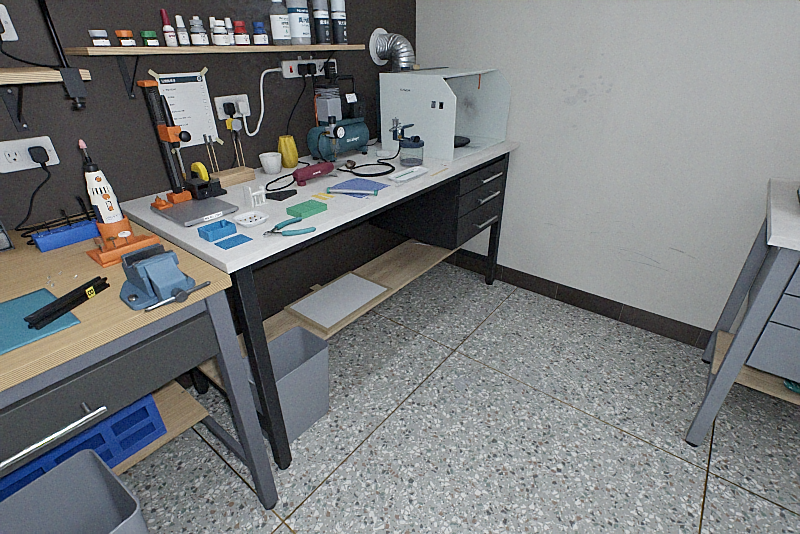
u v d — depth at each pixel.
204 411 1.243
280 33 1.285
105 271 0.819
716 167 1.450
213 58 1.279
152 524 1.115
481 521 1.109
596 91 1.592
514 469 1.243
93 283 0.737
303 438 1.351
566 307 1.998
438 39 1.917
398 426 1.388
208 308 0.801
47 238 0.897
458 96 1.915
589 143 1.679
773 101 1.297
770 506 1.138
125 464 1.089
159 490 1.200
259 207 1.134
